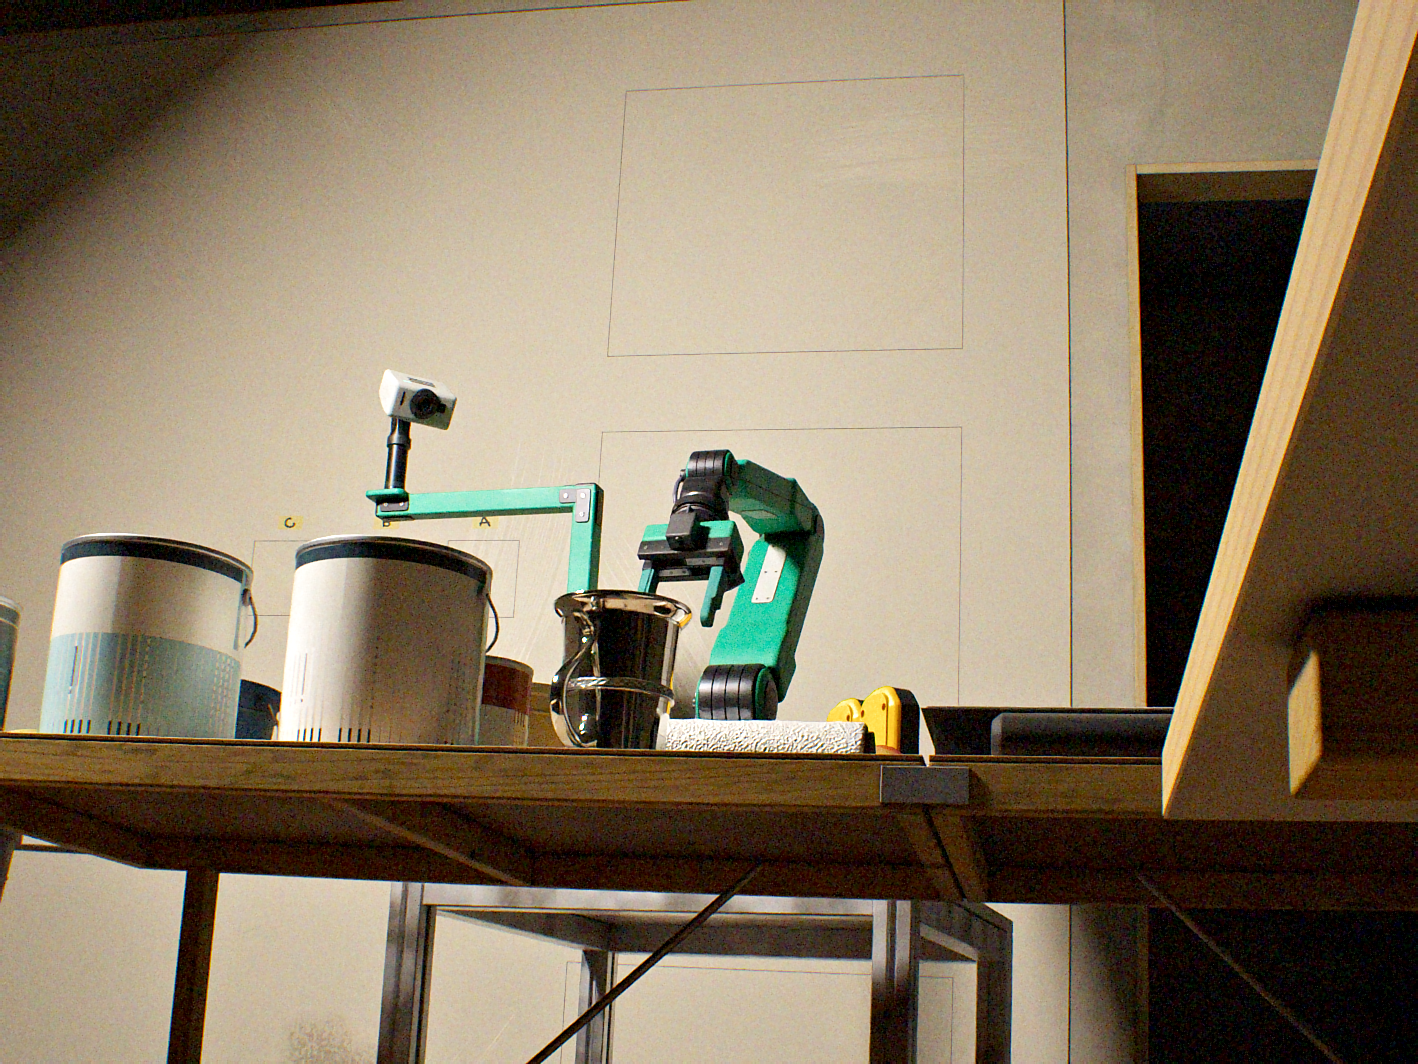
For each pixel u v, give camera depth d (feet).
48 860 10.136
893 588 9.632
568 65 10.887
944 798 3.991
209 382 10.770
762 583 7.821
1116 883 5.588
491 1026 9.406
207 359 10.815
